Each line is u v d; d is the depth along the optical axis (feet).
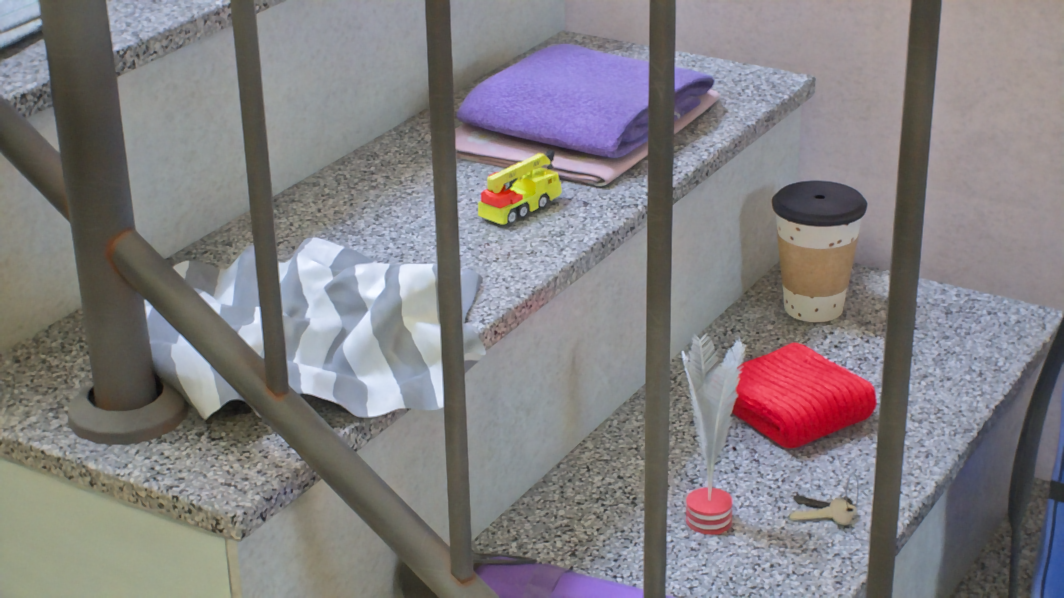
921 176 2.790
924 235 5.911
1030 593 5.364
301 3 4.927
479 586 3.663
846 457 4.916
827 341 5.477
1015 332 5.503
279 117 4.957
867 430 5.033
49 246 4.324
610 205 4.920
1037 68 5.494
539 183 4.863
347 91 5.194
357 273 4.268
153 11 4.541
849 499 4.713
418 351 4.105
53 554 4.107
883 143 5.856
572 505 4.742
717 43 6.023
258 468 3.814
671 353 5.390
